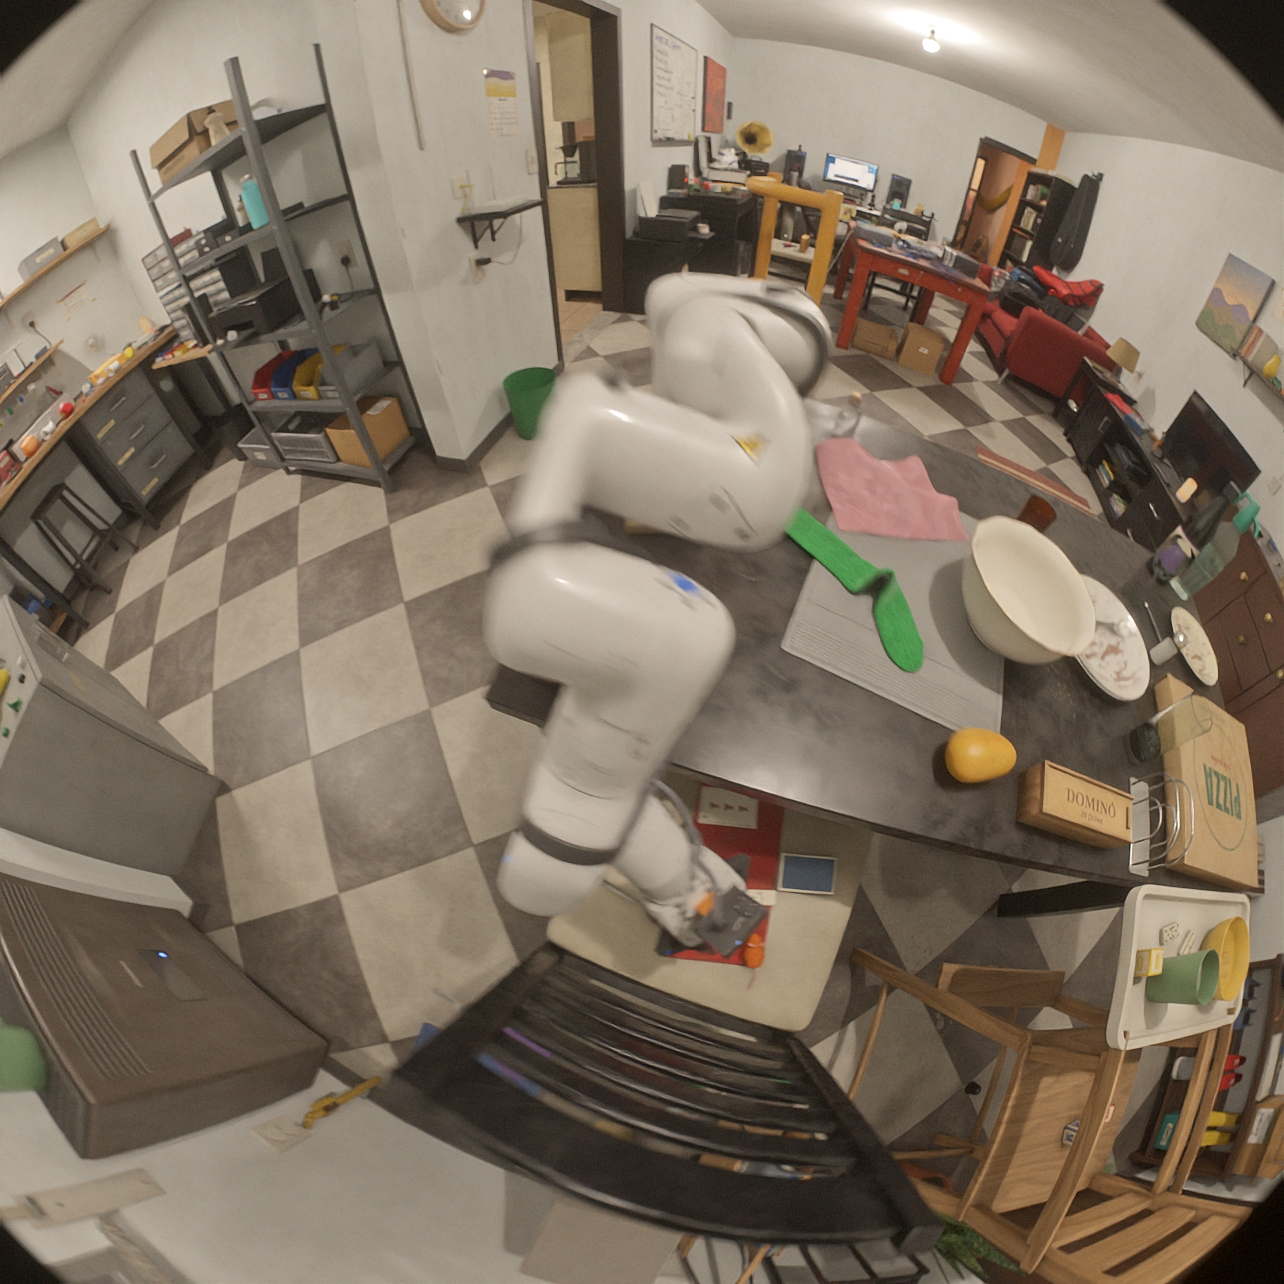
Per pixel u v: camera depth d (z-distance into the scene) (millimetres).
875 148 2738
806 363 349
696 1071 382
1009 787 454
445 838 1148
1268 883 493
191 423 2219
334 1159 454
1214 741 396
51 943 322
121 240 993
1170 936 269
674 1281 353
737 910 425
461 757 1262
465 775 1236
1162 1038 195
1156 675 514
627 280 2508
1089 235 1740
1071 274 2169
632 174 1984
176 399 2024
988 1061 742
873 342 2433
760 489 275
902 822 447
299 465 1853
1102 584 614
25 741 515
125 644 1488
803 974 593
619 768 313
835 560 614
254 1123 425
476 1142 193
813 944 616
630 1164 206
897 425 2063
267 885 1048
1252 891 513
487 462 1892
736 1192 187
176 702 1342
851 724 507
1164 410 1431
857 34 1331
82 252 854
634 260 2370
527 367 1961
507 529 1685
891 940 974
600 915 655
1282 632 570
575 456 249
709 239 2635
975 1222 202
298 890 1051
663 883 415
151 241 1043
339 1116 599
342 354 1464
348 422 1644
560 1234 333
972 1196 246
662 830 403
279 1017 678
